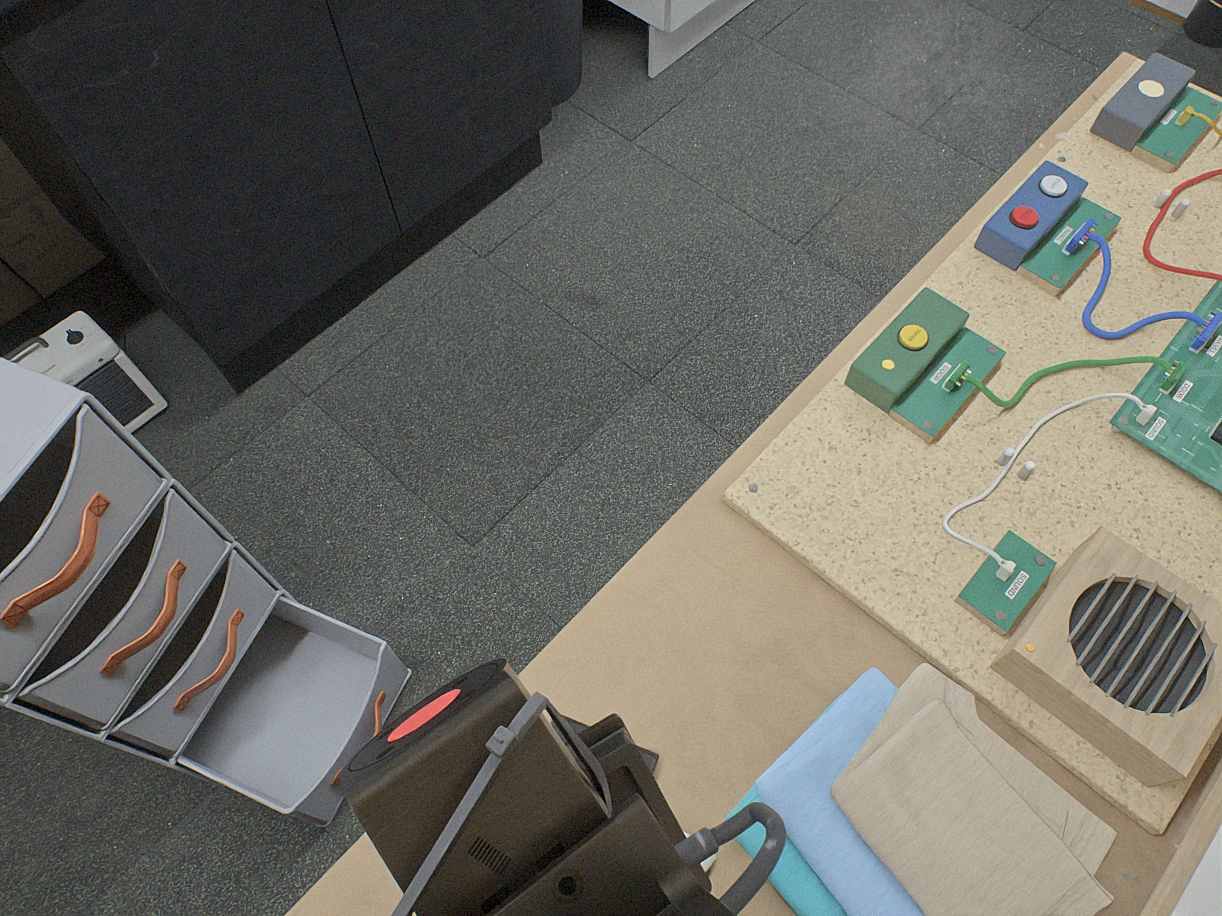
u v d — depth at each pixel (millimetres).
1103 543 614
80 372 1591
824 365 757
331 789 1379
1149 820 570
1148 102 844
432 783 242
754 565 671
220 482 1729
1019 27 2343
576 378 1833
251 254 1565
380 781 239
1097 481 687
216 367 1860
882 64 2282
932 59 2288
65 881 1394
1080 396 724
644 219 2040
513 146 1931
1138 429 694
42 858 1411
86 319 1626
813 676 630
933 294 738
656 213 2048
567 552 1648
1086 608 605
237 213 1489
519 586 1618
